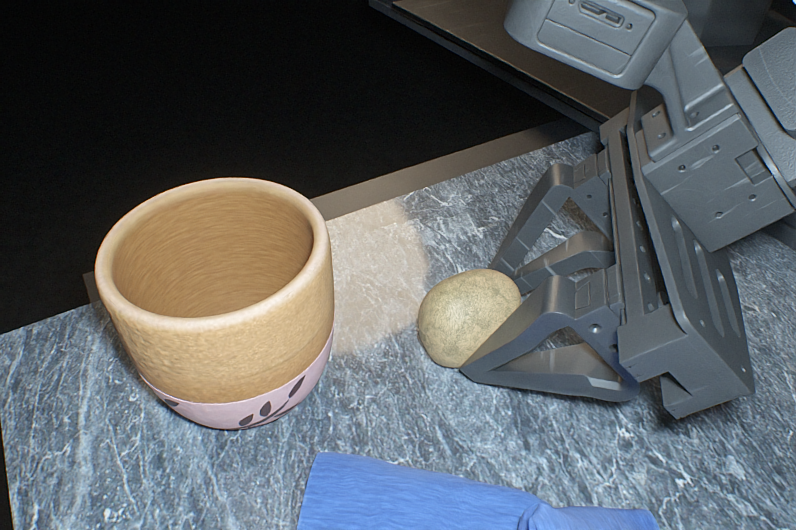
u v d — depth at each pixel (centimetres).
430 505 22.6
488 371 26.0
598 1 16.4
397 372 29.0
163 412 27.2
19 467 25.0
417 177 41.9
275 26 282.1
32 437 26.1
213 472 25.1
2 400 27.5
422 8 55.7
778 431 26.5
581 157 43.4
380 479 23.5
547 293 21.3
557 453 25.8
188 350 20.5
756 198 19.8
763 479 24.8
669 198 20.6
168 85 236.1
